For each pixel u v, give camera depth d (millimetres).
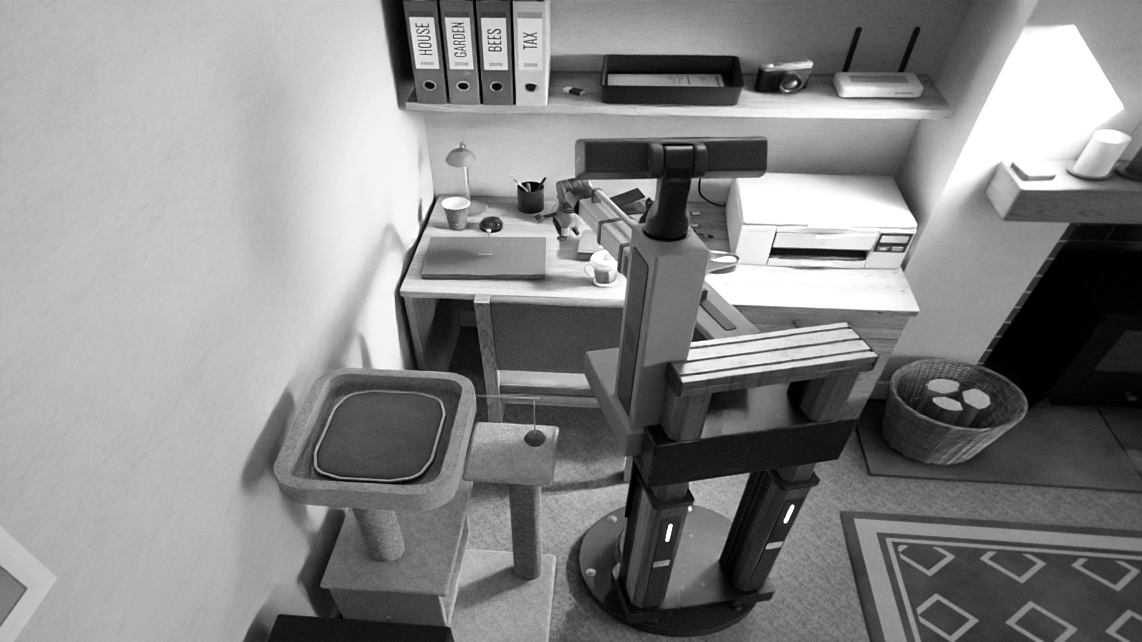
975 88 2043
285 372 1577
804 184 2423
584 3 2215
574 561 2377
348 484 1372
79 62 917
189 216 1174
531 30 2017
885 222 2243
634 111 2172
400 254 2385
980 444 2491
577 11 2234
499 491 2590
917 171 2373
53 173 886
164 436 1152
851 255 2342
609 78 2303
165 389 1145
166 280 1126
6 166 819
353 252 1942
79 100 921
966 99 2089
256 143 1375
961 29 2163
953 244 2317
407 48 2293
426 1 1986
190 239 1182
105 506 1027
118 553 1064
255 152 1374
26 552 856
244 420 1409
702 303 1633
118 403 1036
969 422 2540
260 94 1377
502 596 2260
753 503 1882
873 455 2654
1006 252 2322
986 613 2218
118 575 1069
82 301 949
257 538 1507
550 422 2829
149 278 1084
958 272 2396
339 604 1800
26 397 870
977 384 2836
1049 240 2277
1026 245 2297
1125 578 2298
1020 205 2008
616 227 1889
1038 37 1847
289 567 1683
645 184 2660
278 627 1495
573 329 2065
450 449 1431
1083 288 2478
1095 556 2355
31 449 884
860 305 2223
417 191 2535
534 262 2385
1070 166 2027
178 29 1113
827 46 2246
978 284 2425
